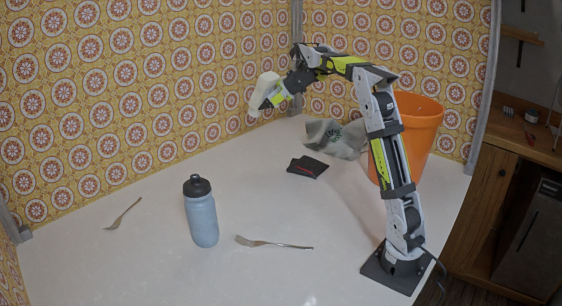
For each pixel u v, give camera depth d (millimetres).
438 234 752
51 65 689
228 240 782
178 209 898
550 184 890
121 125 931
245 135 1361
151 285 632
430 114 949
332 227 818
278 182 1026
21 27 576
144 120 992
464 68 956
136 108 955
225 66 1184
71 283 599
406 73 1135
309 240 777
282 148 1243
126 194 962
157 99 1006
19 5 545
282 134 1362
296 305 594
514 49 1196
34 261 638
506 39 1210
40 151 731
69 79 748
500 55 1271
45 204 776
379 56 1190
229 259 721
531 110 1160
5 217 642
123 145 956
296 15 1342
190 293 621
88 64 781
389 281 614
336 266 690
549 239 927
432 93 1086
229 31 1141
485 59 883
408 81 1142
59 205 817
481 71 911
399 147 637
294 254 734
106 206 898
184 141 1147
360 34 1209
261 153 1209
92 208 884
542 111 1166
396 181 653
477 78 932
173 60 1004
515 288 1101
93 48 776
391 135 654
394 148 657
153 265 691
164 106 1036
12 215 684
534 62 1131
